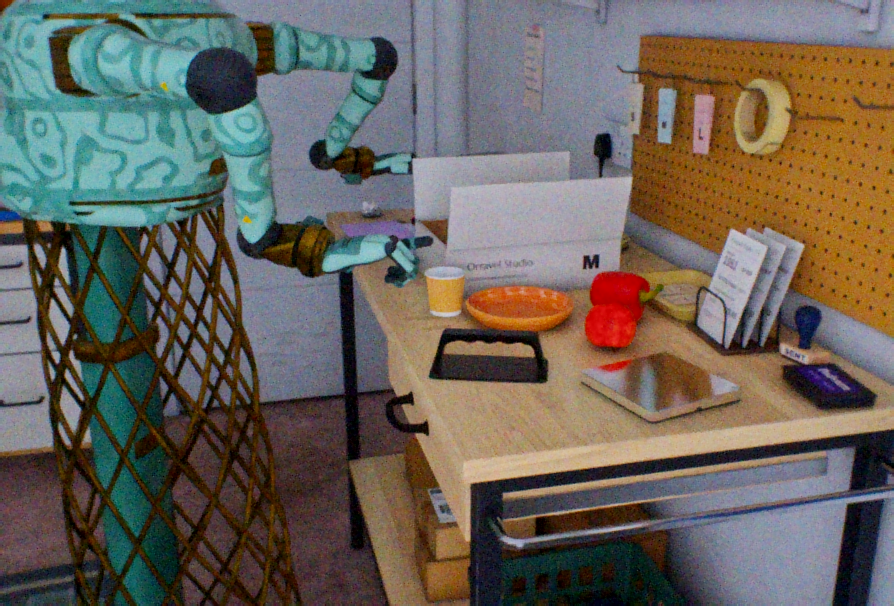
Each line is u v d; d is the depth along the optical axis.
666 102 1.524
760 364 1.181
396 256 1.067
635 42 1.761
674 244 1.672
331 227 2.000
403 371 1.336
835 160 1.181
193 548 1.354
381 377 3.247
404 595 1.716
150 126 1.171
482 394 1.094
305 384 3.185
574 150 2.115
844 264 1.180
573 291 1.492
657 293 1.318
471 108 2.963
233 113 0.949
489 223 1.411
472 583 1.026
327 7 2.823
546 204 1.419
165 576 1.546
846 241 1.172
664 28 1.643
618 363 1.144
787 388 1.106
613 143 1.878
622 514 1.763
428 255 1.543
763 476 1.111
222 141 0.971
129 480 1.443
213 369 3.088
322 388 3.205
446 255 1.424
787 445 1.053
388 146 3.001
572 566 1.600
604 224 1.467
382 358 3.225
